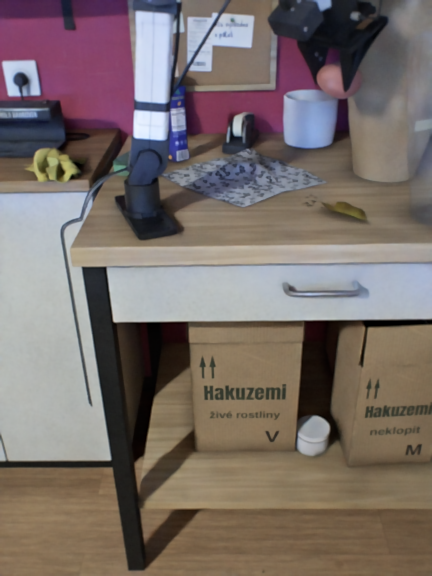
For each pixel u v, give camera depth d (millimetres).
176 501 1308
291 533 1485
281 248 934
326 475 1362
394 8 976
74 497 1603
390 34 1000
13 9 1397
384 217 1019
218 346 1274
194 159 1341
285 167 1264
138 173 967
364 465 1382
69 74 1470
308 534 1481
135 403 1735
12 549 1466
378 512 1534
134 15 1384
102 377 1102
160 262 952
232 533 1490
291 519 1522
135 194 998
